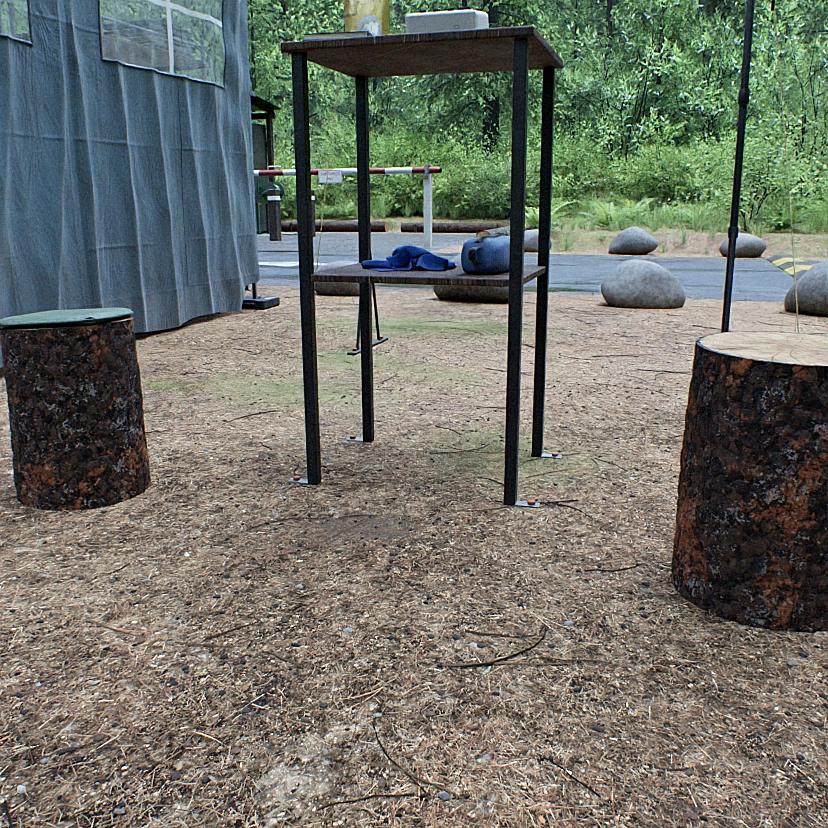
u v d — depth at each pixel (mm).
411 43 1514
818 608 1180
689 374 2949
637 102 17740
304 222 1675
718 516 1210
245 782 886
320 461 1828
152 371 3033
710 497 1221
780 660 1116
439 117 19319
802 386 1108
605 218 10914
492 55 1643
